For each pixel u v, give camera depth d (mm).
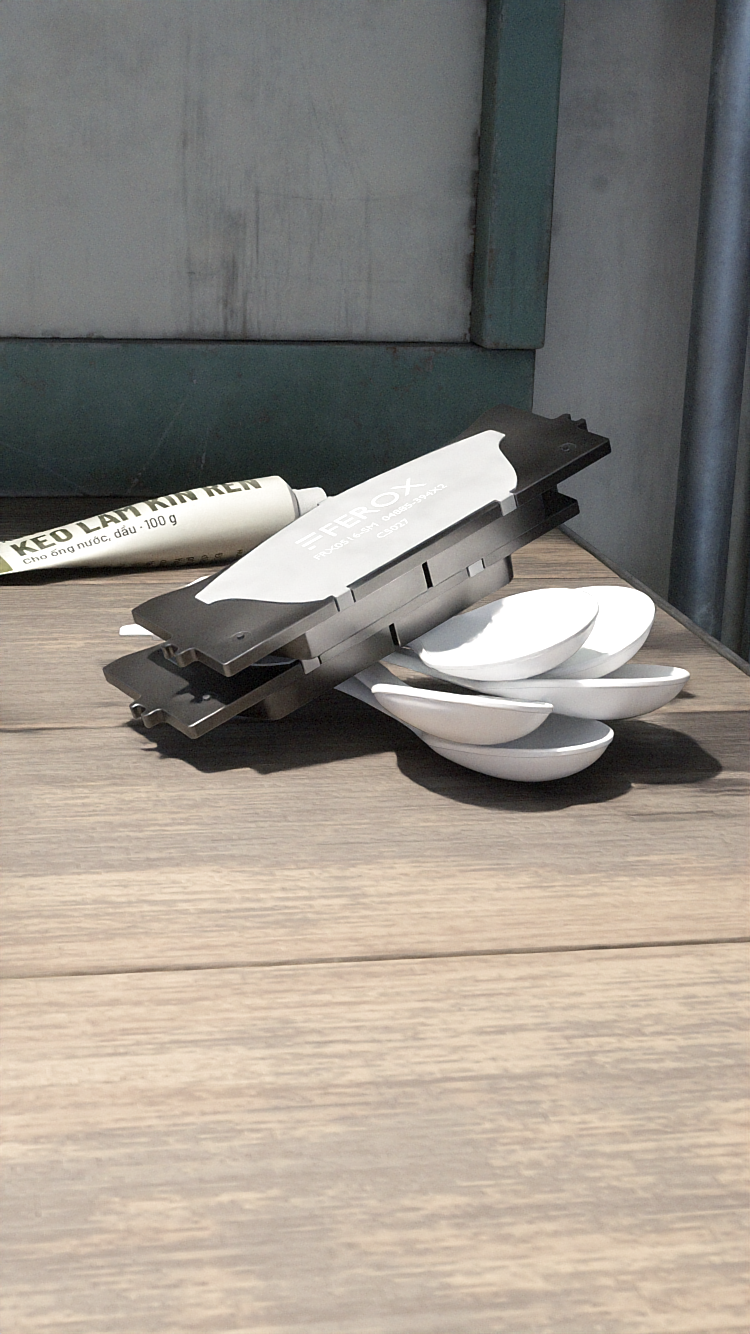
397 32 913
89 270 915
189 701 590
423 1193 373
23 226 904
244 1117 398
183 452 939
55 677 670
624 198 979
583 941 484
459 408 959
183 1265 348
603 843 545
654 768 605
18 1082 408
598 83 961
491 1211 368
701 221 922
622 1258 355
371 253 938
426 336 954
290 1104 403
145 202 912
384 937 481
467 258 948
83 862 518
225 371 932
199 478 944
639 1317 339
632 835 551
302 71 909
